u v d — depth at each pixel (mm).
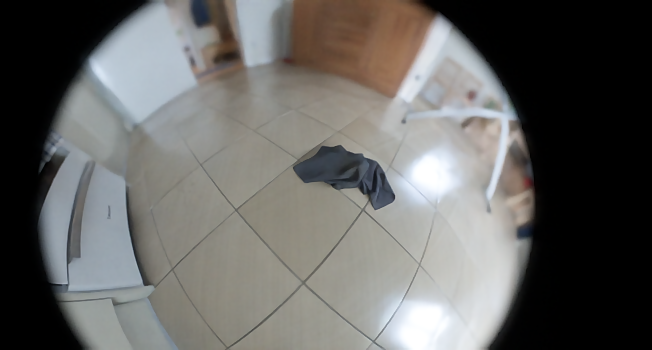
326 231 332
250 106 619
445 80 740
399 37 313
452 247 282
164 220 347
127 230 272
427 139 549
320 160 393
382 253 301
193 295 261
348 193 378
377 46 487
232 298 265
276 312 253
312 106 607
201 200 375
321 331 230
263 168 420
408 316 218
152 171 445
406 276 268
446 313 187
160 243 315
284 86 757
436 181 406
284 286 278
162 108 814
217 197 378
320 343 216
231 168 424
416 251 295
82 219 116
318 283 280
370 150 462
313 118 551
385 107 677
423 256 286
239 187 391
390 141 498
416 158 459
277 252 312
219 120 569
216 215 354
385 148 473
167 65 581
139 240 315
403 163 439
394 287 260
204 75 1242
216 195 381
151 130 630
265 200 372
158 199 381
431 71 827
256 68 1125
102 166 259
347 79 930
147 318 188
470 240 279
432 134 591
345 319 241
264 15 659
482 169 510
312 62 980
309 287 277
